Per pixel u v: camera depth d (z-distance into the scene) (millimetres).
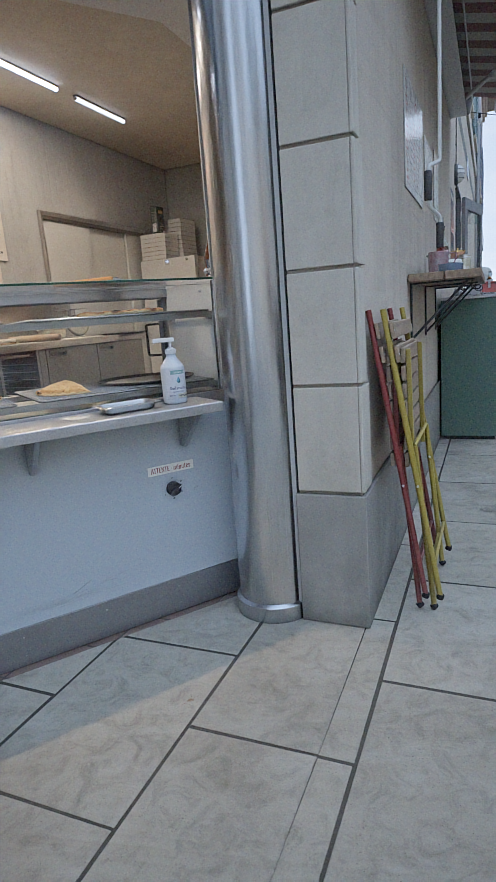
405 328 1861
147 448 1799
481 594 1905
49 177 4547
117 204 5375
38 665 1691
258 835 1082
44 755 1330
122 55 3473
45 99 4040
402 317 2005
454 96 4315
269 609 1810
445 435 4061
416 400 1929
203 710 1441
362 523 1680
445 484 3081
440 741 1281
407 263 2502
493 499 2793
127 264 5538
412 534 1766
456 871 985
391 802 1133
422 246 3031
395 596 1932
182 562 1925
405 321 1886
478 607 1826
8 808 1190
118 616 1827
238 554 1874
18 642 1670
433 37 3329
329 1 1407
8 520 1607
